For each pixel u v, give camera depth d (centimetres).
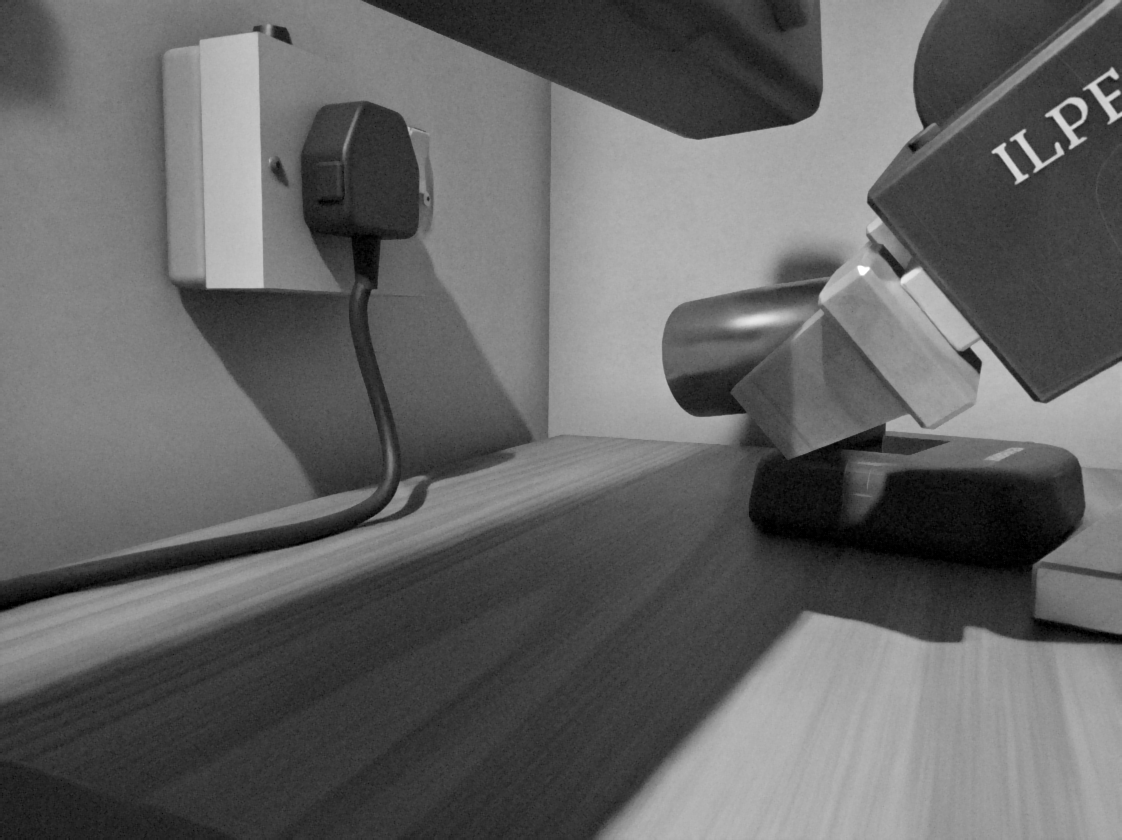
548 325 65.7
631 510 38.2
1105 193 15.6
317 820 14.4
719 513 37.8
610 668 20.8
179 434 35.6
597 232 63.8
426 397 51.6
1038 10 16.3
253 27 38.1
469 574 28.4
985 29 16.8
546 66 13.5
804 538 33.5
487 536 33.4
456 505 38.9
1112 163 15.4
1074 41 15.0
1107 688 19.9
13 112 28.9
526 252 62.0
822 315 18.3
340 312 44.2
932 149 16.5
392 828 14.2
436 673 20.4
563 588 27.0
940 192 16.7
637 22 11.9
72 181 30.9
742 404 20.8
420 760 16.4
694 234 61.1
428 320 51.4
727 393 22.3
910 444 38.8
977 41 16.9
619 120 62.5
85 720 17.8
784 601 25.9
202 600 25.5
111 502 33.0
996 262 16.8
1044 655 21.9
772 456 34.5
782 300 21.2
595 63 13.5
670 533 34.1
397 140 35.6
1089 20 14.9
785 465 33.7
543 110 63.3
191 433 36.2
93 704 18.6
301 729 17.5
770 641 22.7
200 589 26.5
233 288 33.5
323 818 14.4
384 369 47.8
